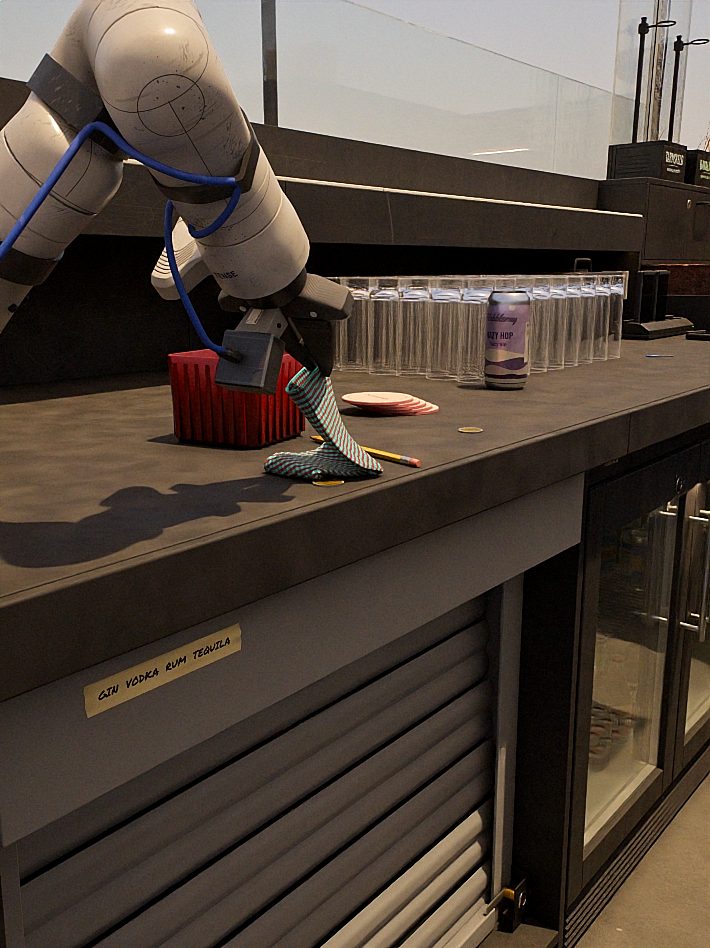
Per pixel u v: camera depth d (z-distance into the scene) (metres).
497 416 1.140
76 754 0.625
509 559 1.083
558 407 1.212
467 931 1.327
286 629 0.779
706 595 1.587
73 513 0.691
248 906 0.987
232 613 0.724
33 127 0.519
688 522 1.586
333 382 1.477
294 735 1.027
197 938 0.931
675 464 1.491
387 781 1.182
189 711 0.703
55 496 0.742
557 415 1.147
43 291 1.463
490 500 0.925
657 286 2.387
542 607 1.298
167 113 0.494
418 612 0.941
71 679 0.612
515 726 1.358
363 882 1.146
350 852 1.120
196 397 0.940
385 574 0.884
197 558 0.618
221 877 0.946
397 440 0.982
